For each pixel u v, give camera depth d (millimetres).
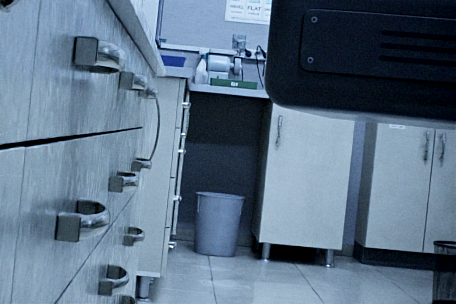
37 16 652
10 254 638
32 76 661
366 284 5162
